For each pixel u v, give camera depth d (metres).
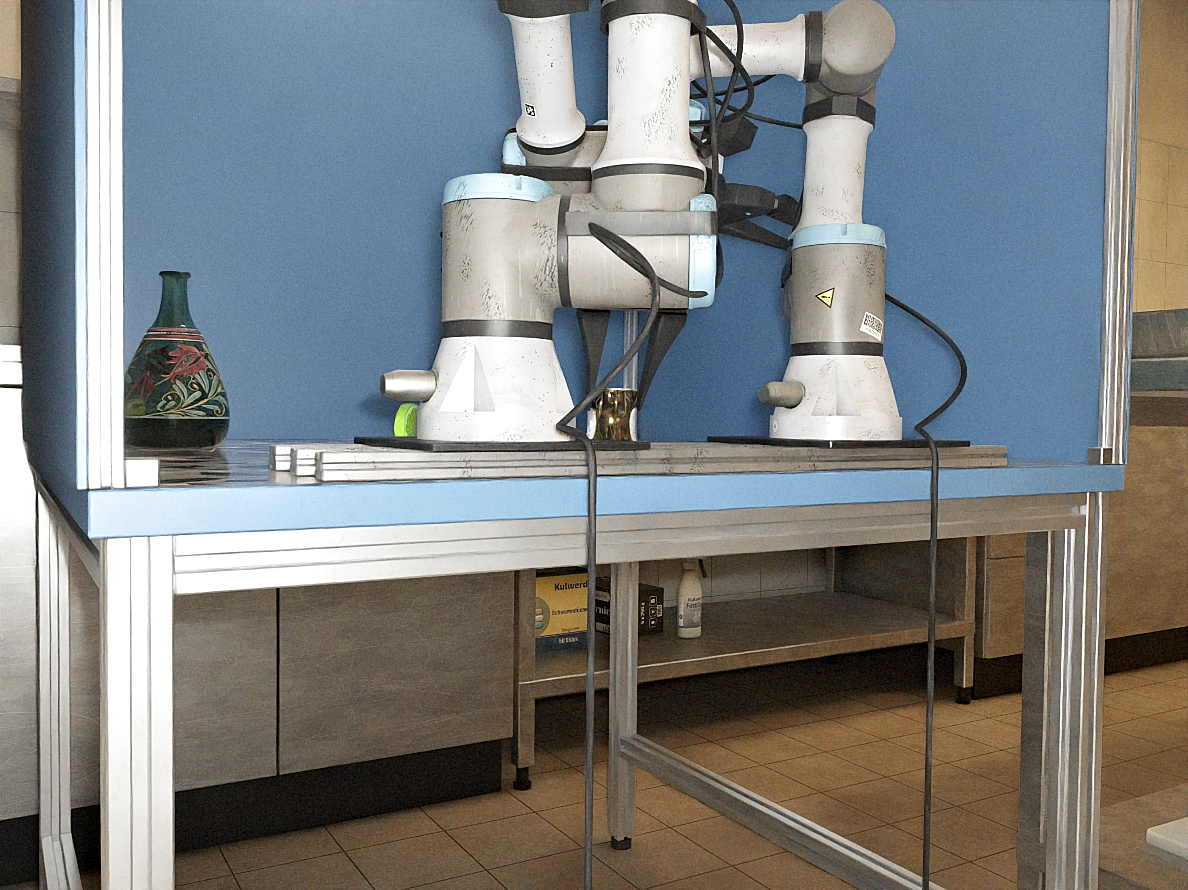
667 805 2.182
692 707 2.913
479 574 2.156
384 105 1.720
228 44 1.592
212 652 1.891
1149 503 3.343
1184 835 1.411
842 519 0.944
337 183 1.685
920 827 2.081
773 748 2.564
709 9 1.766
